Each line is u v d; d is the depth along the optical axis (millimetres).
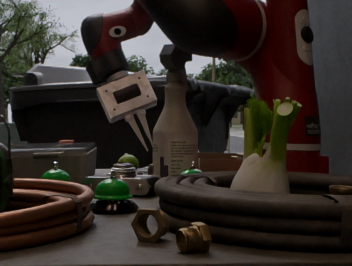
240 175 797
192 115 2353
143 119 1513
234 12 994
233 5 996
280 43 1059
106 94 1497
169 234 719
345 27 1238
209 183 843
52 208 665
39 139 2460
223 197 654
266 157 764
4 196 847
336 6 1278
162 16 1000
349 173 1281
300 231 621
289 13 1039
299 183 901
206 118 2442
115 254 618
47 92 2329
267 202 626
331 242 616
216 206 658
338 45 1291
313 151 1089
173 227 722
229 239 655
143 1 1029
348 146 1278
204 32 976
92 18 1484
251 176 777
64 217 694
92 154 1319
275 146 743
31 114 2446
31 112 2443
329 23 1333
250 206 633
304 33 1043
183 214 707
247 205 635
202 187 730
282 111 723
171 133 1121
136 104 1499
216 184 850
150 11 1025
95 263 581
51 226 679
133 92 1487
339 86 1307
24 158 1170
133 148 2260
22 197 894
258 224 635
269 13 1064
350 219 608
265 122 766
